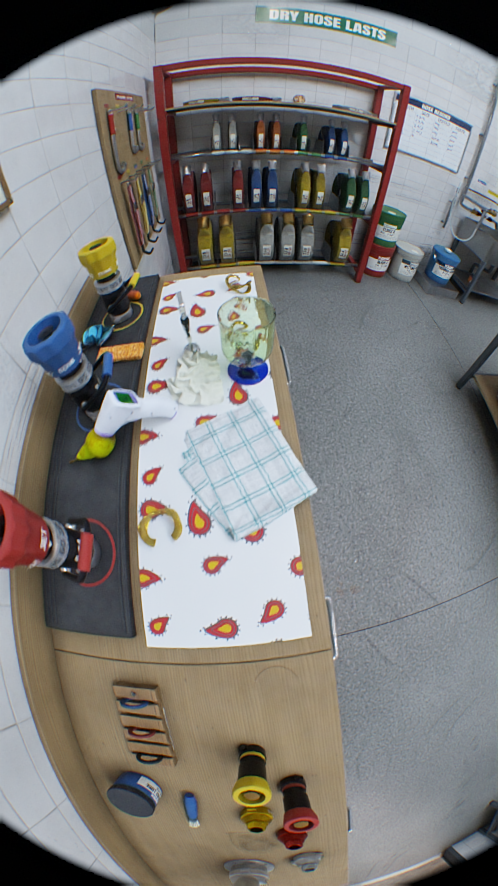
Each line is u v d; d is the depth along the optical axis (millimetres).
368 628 1121
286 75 645
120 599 388
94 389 462
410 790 615
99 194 577
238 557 449
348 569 1239
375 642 1088
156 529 461
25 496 391
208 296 711
